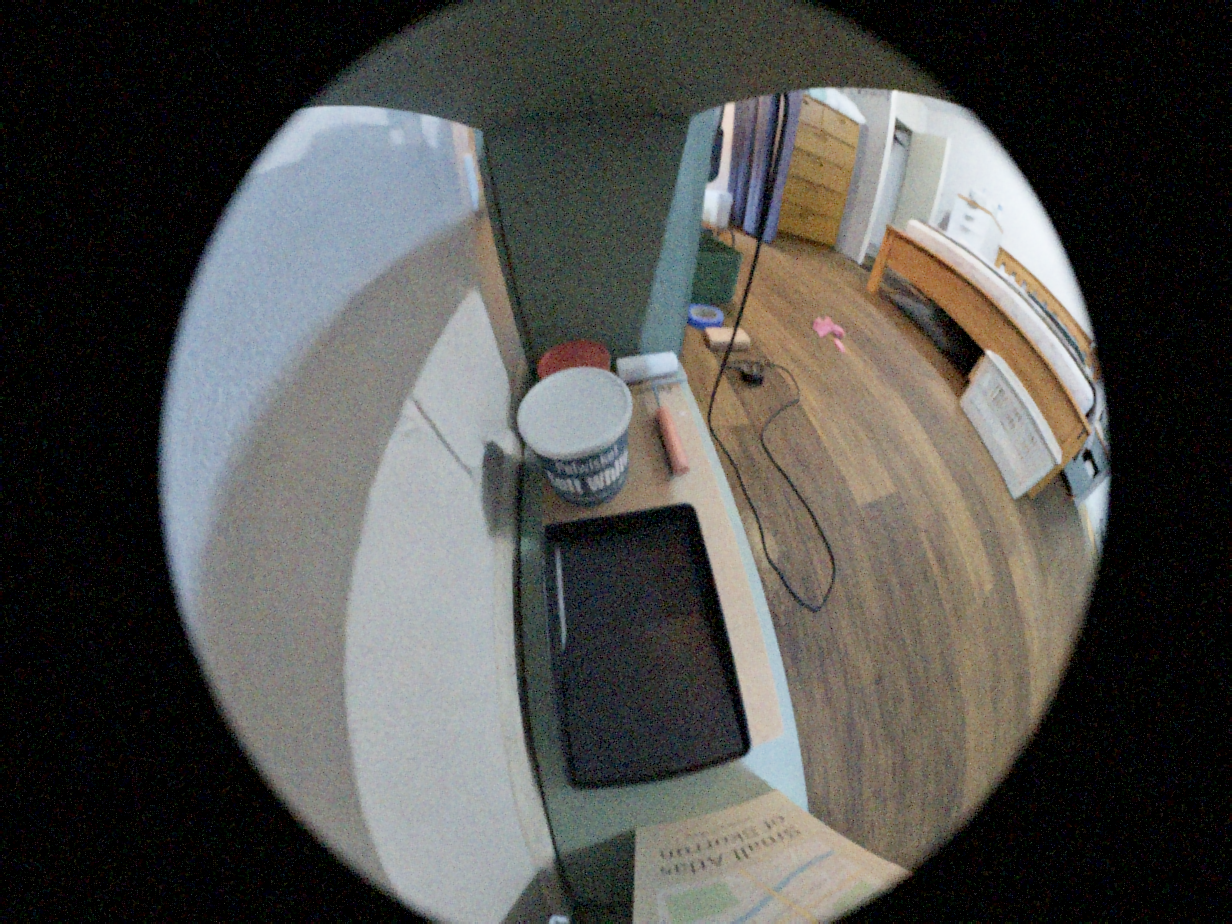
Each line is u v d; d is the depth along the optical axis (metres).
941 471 0.458
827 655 0.297
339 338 0.093
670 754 0.177
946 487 0.432
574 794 0.170
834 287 1.081
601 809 0.160
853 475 0.463
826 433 0.522
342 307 0.091
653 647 0.253
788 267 1.172
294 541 0.061
